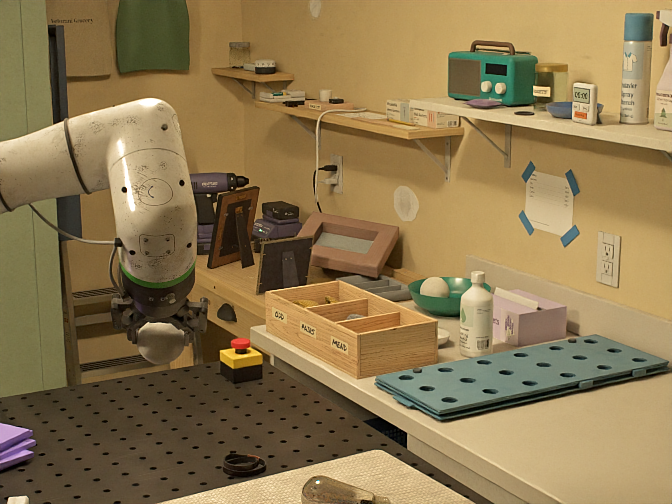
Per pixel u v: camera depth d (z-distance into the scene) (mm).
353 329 2616
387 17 3354
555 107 2502
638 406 2325
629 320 2624
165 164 1560
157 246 1537
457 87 2853
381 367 2510
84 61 3850
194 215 1559
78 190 1622
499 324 2741
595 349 2592
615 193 2644
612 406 2326
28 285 3522
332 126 3690
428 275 3324
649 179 2549
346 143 3628
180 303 1704
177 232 1530
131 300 1739
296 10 3803
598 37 2634
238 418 2334
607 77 2624
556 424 2236
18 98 3403
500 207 3008
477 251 3113
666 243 2528
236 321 3313
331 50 3642
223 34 4126
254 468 2072
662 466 2044
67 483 2041
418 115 3141
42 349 3573
